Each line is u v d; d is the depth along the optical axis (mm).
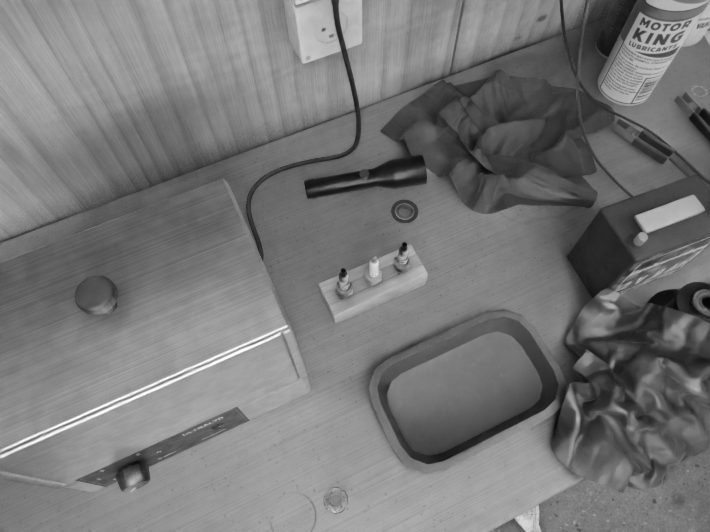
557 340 718
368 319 733
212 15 645
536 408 665
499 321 705
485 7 831
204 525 628
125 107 699
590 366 666
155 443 579
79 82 643
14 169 704
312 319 734
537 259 769
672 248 637
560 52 935
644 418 643
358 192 819
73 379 458
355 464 655
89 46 612
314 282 757
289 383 608
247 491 643
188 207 529
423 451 654
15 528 629
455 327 696
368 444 665
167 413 520
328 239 785
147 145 767
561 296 744
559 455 635
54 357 466
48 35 582
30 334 475
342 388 694
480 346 711
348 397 689
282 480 648
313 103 841
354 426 674
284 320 479
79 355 467
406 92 901
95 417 454
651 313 697
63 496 643
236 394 561
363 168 837
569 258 761
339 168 837
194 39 661
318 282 757
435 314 735
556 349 713
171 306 485
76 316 482
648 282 745
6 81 604
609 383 644
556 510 1455
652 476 640
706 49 935
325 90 829
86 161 744
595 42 941
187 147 803
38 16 562
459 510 633
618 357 681
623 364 671
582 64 923
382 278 723
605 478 625
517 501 636
